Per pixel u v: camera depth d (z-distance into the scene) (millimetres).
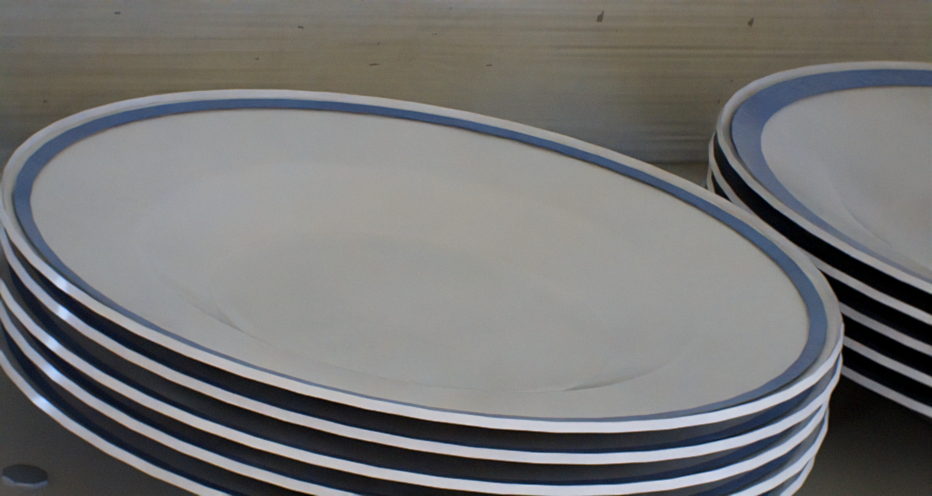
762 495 417
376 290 450
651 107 618
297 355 397
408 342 432
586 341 445
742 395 402
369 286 451
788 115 544
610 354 440
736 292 451
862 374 469
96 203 437
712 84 624
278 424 394
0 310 419
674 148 626
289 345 422
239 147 476
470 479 381
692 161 630
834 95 563
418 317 442
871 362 487
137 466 389
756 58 628
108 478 424
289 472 388
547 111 604
